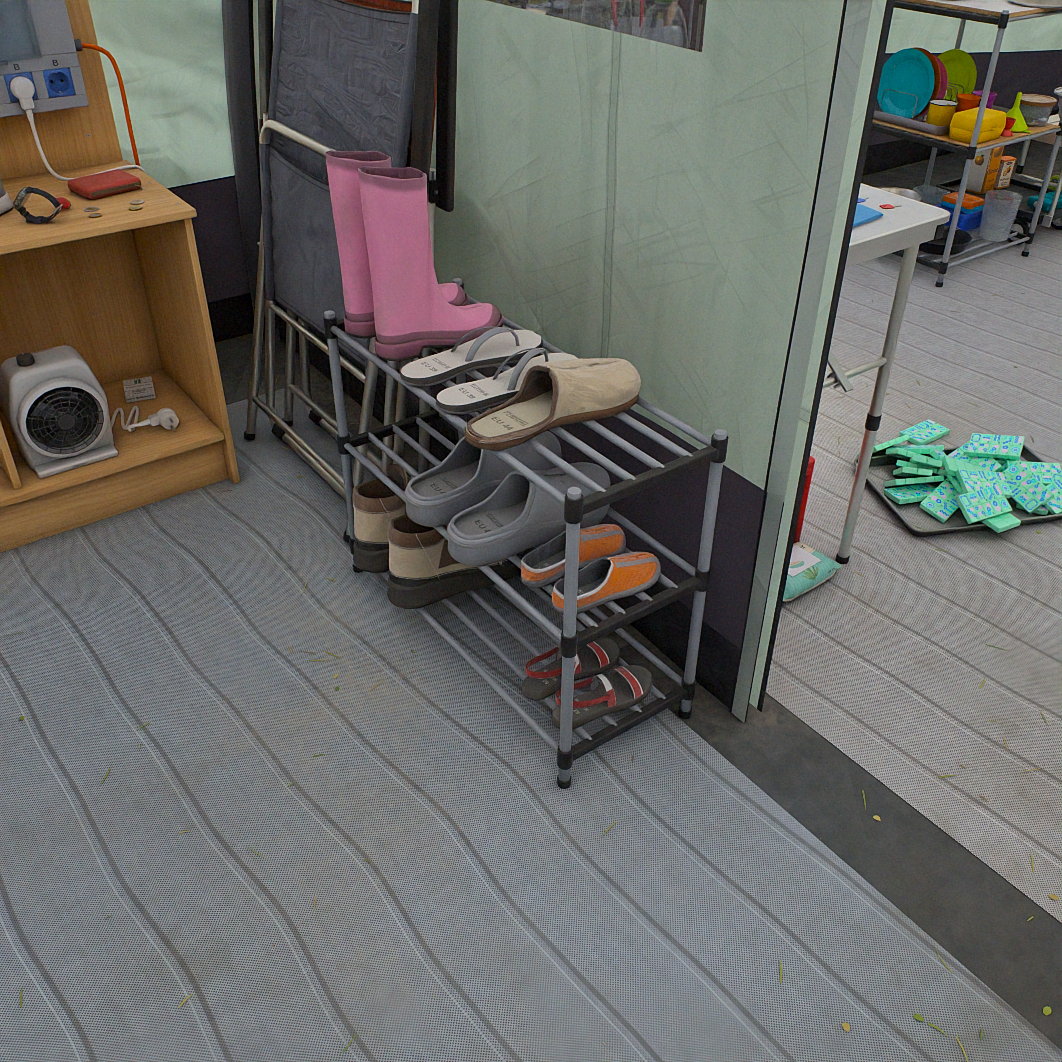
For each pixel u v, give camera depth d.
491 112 1.738
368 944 1.388
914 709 1.758
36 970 1.353
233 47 2.413
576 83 1.541
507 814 1.568
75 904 1.434
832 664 1.848
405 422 1.949
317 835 1.533
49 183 2.084
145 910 1.427
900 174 4.302
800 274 1.312
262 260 2.271
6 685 1.785
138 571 2.051
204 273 2.797
